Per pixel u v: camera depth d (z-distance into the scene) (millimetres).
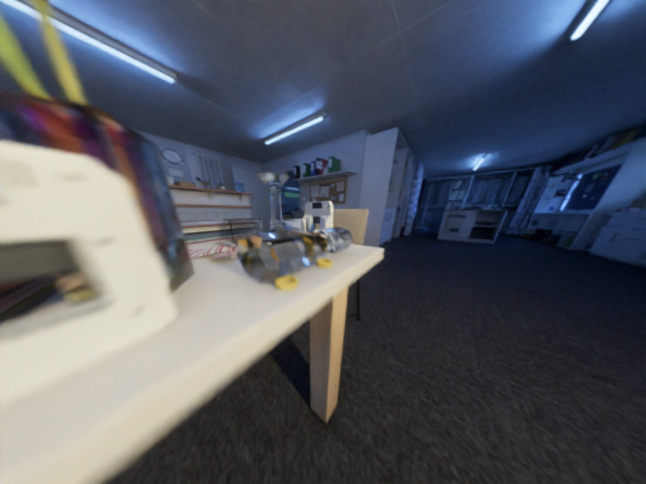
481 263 1953
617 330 847
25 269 64
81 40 1119
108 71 1366
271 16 979
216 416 487
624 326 877
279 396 540
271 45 1149
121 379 71
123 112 1930
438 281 1442
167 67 1326
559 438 441
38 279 140
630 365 653
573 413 496
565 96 1647
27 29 1052
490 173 4510
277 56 1230
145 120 2098
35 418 57
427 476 377
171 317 108
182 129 2325
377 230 2647
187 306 125
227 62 1281
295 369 633
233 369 96
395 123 2155
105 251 76
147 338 94
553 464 396
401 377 603
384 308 1035
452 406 513
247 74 1392
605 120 2073
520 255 2321
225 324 105
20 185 58
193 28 1044
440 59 1251
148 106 1819
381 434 448
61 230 65
